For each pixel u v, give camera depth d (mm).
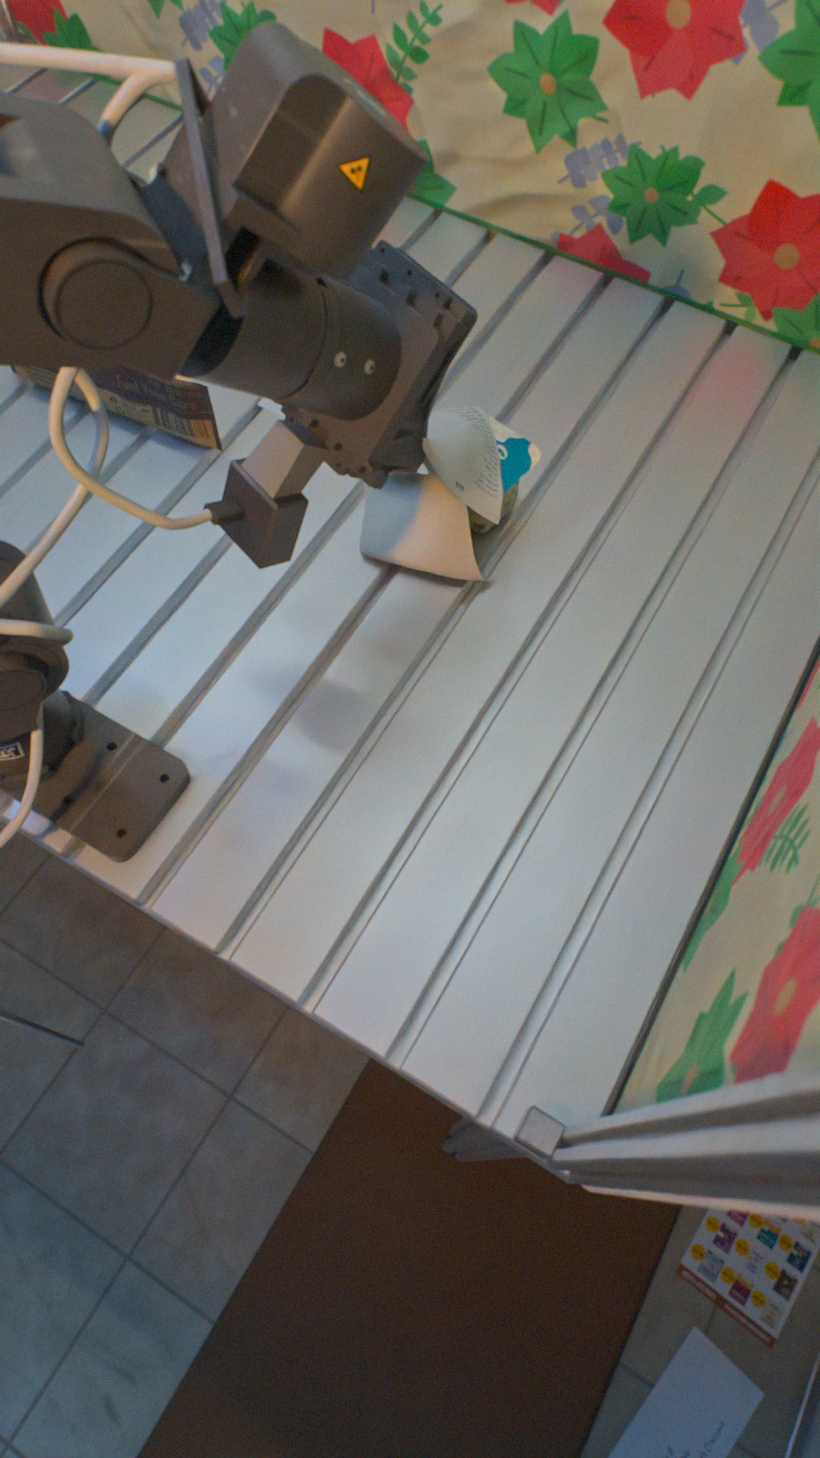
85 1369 1109
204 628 583
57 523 408
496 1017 475
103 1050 1276
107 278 287
